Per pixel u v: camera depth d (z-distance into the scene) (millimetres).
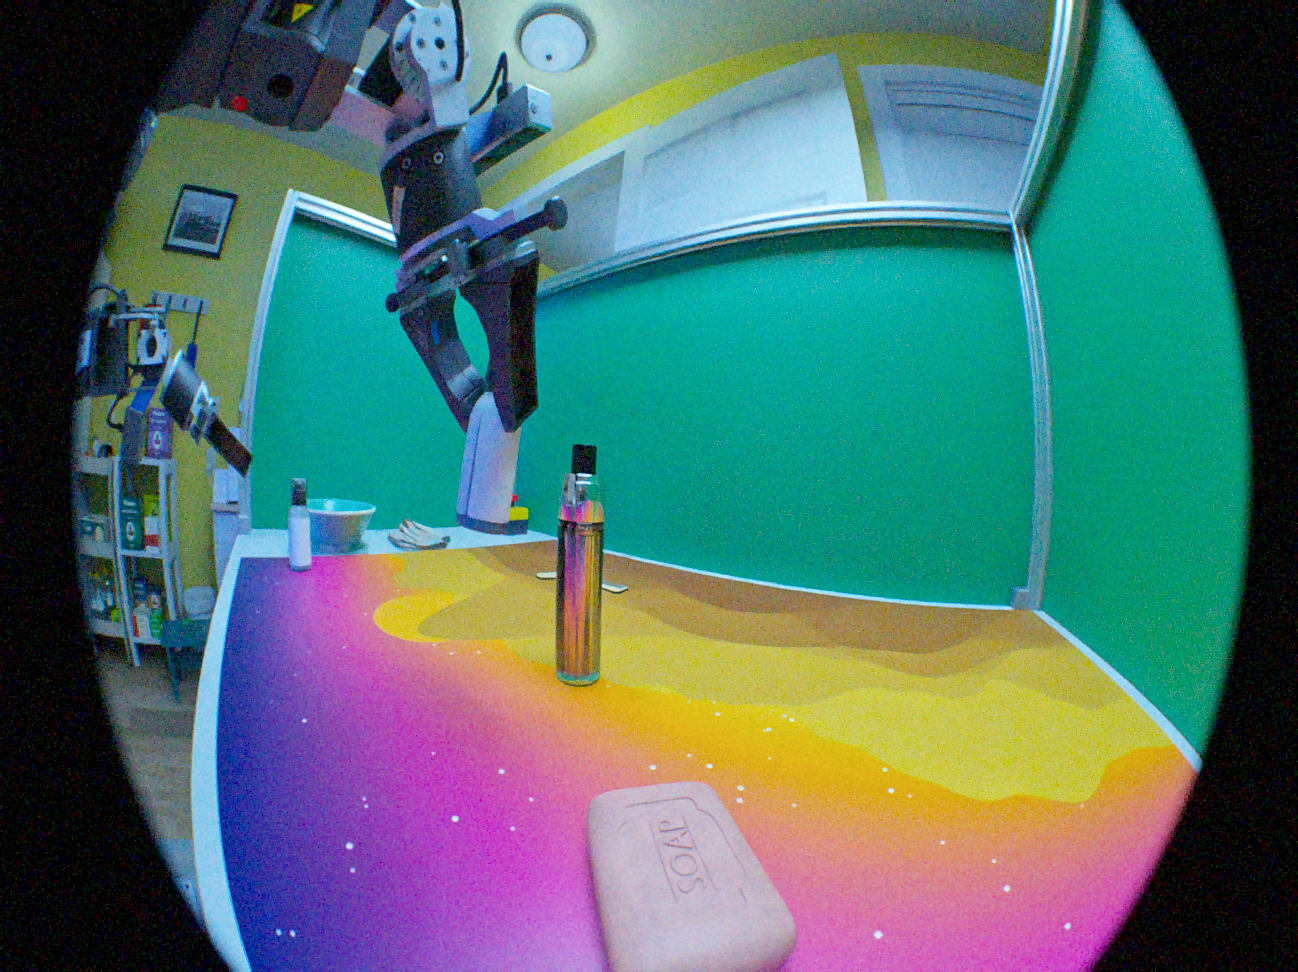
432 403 793
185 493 705
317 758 111
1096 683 141
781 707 255
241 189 773
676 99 1270
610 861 100
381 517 683
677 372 751
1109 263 155
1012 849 73
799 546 612
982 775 132
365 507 540
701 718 243
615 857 102
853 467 570
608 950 69
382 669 220
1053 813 72
